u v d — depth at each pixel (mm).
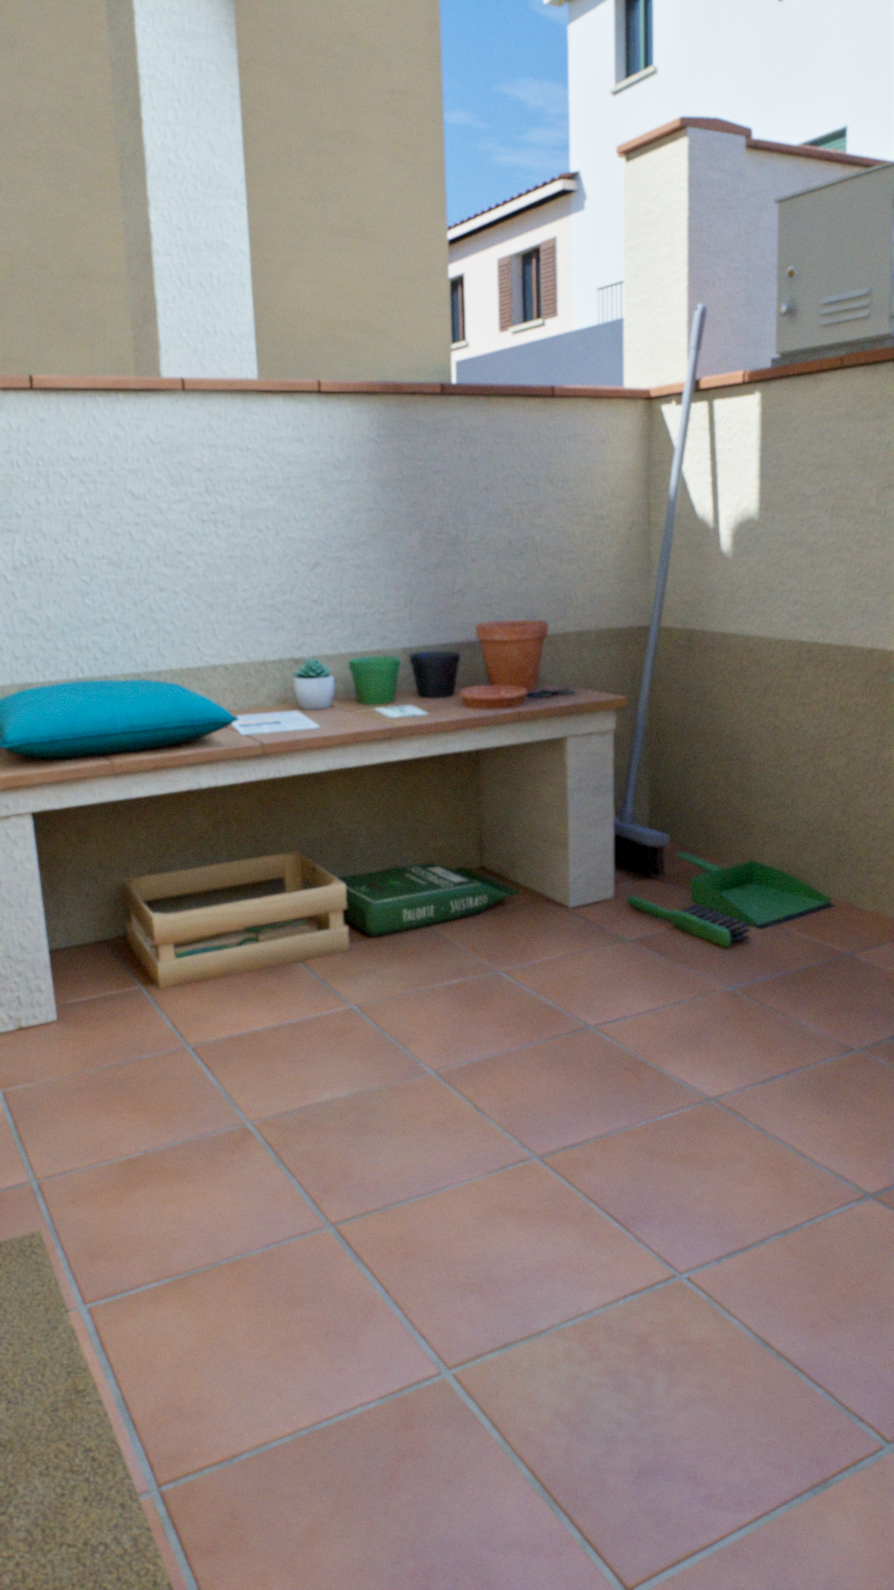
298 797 2624
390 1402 1148
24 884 1998
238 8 6547
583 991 2124
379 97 7028
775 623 2610
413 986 2174
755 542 2628
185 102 2239
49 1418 1130
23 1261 1380
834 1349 1196
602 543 2886
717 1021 1980
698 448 2747
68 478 2268
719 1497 1020
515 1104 1727
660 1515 1004
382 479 2579
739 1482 1035
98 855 2433
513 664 2589
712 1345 1210
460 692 2458
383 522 2599
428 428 2609
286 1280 1341
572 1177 1531
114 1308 1301
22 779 1937
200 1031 2011
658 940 2361
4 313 6278
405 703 2513
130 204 2342
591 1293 1300
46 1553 977
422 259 7352
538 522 2788
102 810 2420
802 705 2573
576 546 2851
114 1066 1891
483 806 2841
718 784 2854
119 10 2238
